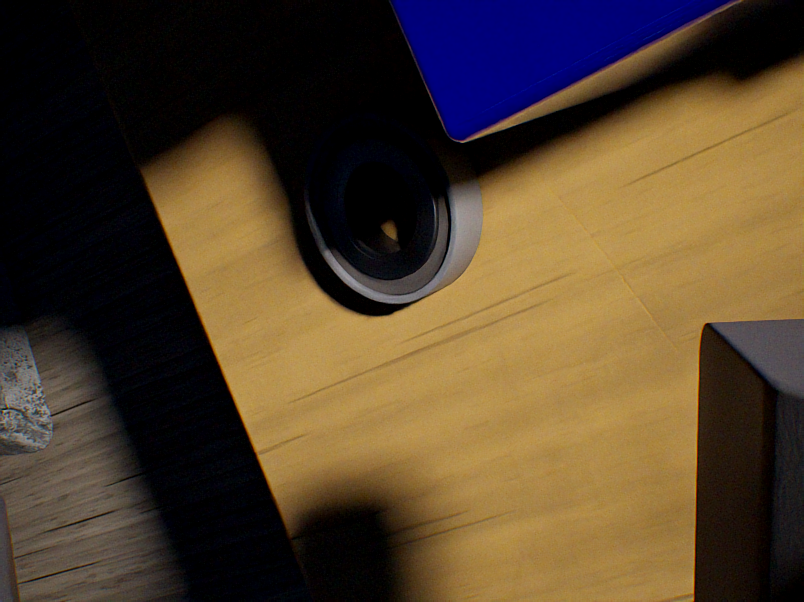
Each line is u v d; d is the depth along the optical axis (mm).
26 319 535
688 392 247
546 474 267
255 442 308
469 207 258
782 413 111
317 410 296
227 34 285
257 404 305
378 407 286
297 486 304
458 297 269
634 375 252
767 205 231
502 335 265
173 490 512
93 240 505
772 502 114
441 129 259
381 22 264
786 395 110
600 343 254
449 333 272
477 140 259
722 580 133
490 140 257
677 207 240
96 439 529
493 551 278
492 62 191
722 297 239
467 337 270
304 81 277
